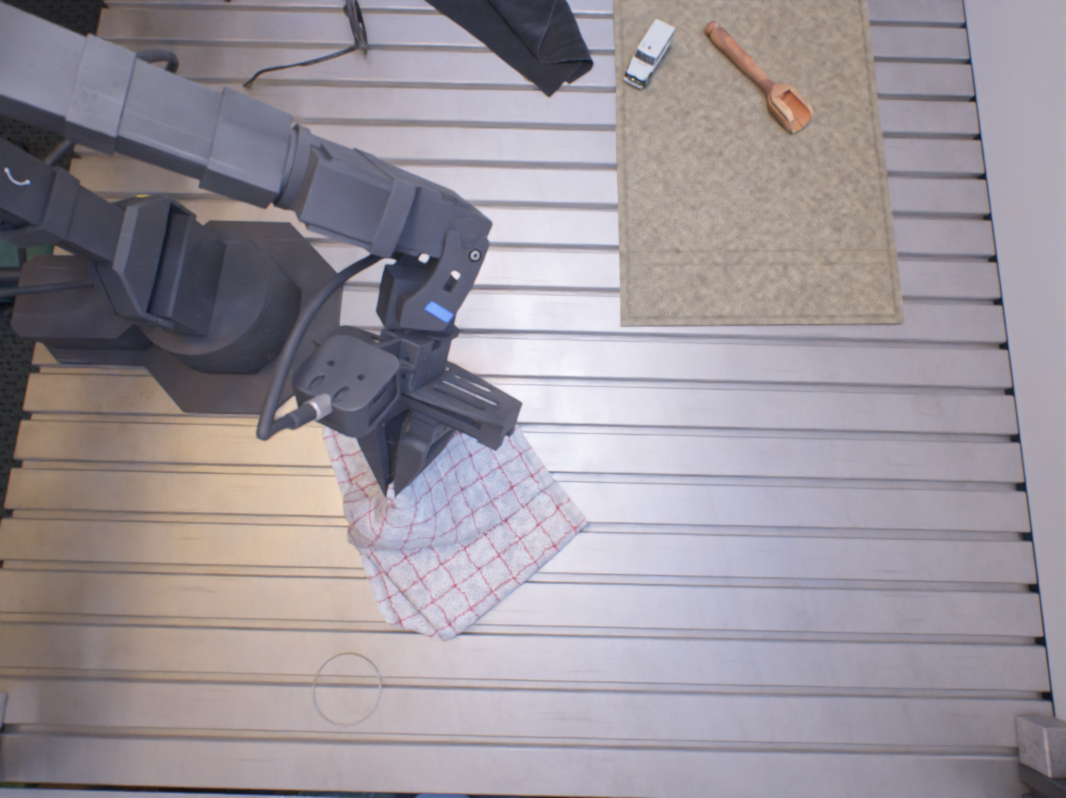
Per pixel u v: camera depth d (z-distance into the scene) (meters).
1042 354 0.601
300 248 0.654
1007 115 0.655
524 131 0.693
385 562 0.579
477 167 0.697
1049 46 0.600
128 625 0.588
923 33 0.722
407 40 0.716
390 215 0.333
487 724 0.572
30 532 0.604
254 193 0.326
